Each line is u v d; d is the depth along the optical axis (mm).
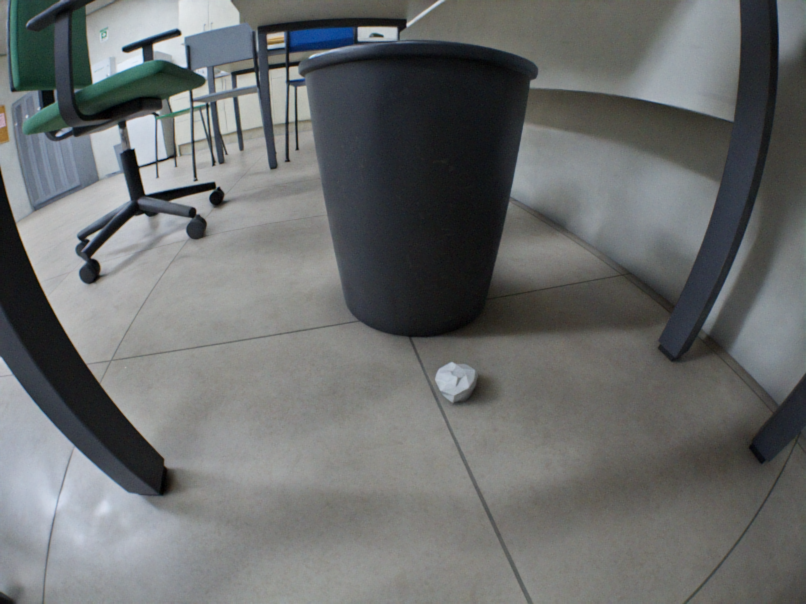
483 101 236
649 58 259
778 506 137
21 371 95
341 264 388
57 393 113
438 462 260
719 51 163
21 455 168
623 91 324
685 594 118
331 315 434
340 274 411
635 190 496
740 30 122
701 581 121
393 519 216
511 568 177
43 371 104
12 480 135
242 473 238
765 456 182
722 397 281
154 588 130
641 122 431
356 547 195
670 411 280
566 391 321
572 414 295
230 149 2587
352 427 290
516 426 288
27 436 193
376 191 287
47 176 2284
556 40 402
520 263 564
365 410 307
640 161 464
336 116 257
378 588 168
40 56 245
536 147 757
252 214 810
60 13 168
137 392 297
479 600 159
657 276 486
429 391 328
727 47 150
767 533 121
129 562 139
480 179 286
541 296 475
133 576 130
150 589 127
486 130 256
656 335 392
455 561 186
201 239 682
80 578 102
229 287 495
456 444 275
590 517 202
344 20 1054
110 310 436
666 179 420
